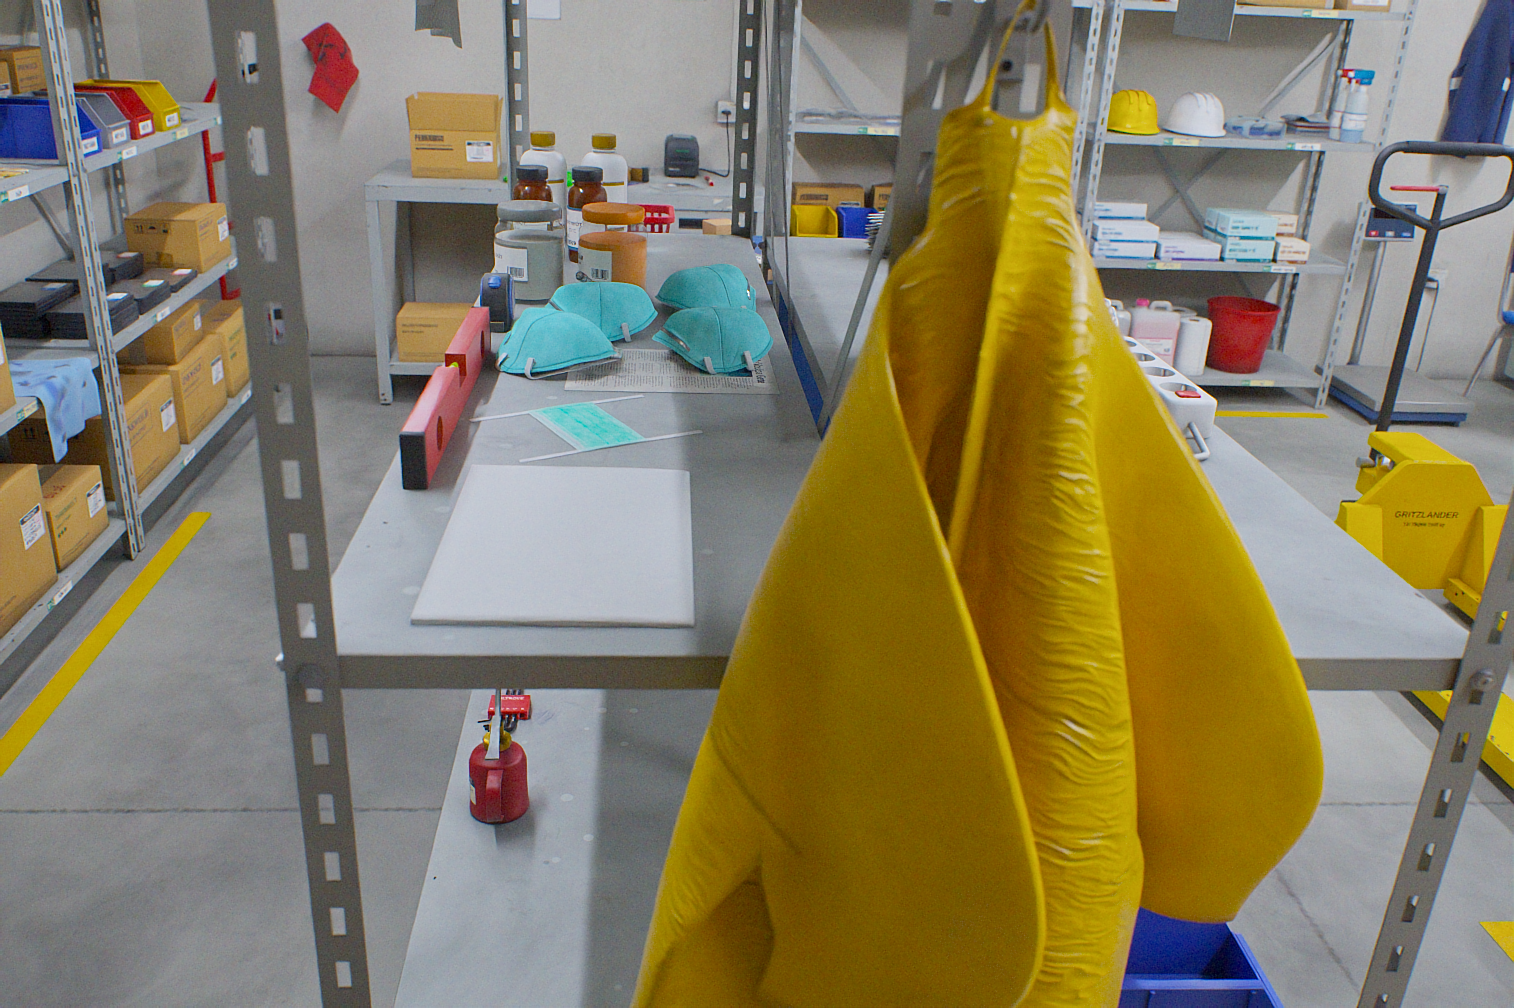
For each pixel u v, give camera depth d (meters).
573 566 0.981
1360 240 4.866
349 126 4.909
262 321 0.757
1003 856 0.751
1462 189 5.299
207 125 3.978
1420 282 3.432
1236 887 0.949
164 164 4.919
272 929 2.168
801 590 0.771
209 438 4.032
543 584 0.951
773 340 1.620
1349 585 1.020
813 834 0.809
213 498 3.841
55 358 3.156
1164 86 5.053
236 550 3.518
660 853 1.443
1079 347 0.720
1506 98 5.033
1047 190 0.713
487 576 0.959
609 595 0.938
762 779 0.799
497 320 1.593
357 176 4.984
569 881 1.393
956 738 0.737
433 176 4.552
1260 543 1.090
